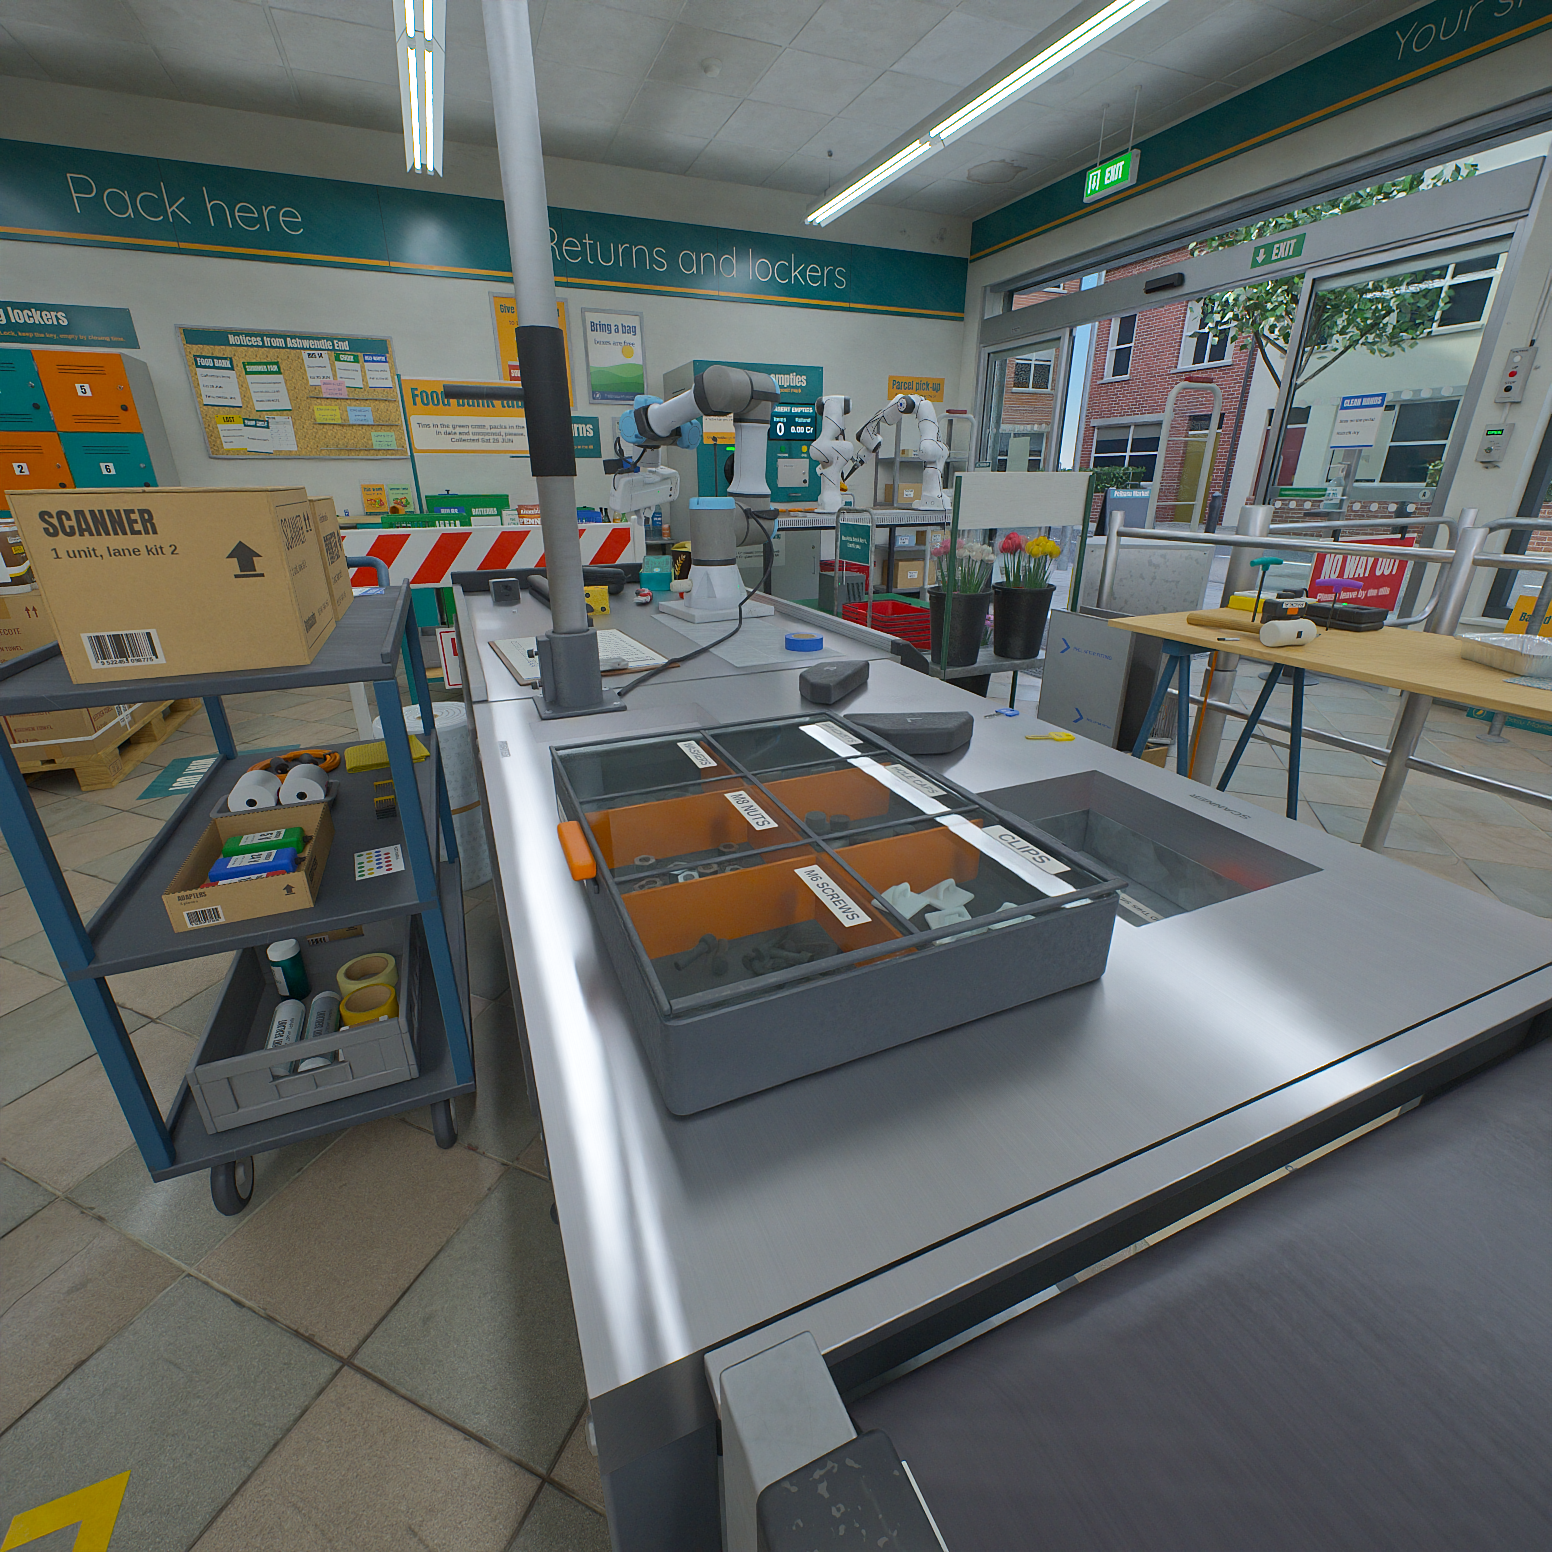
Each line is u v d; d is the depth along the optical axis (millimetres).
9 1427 937
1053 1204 278
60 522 836
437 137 4042
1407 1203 278
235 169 4491
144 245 4448
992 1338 243
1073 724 2468
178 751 3277
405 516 3681
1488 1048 443
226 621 927
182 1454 909
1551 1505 196
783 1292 250
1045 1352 233
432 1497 869
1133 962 418
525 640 1244
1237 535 2236
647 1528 260
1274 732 3426
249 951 1412
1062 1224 271
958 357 6744
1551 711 1187
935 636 2737
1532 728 3407
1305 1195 284
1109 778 678
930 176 5464
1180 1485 201
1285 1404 218
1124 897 642
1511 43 3211
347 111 4440
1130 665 2236
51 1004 1694
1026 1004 385
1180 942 435
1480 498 3543
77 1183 1262
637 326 5636
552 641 847
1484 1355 230
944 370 6733
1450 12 3375
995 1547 189
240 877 1100
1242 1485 200
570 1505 861
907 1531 159
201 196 4473
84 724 2787
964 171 5372
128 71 3992
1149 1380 224
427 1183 1257
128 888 1131
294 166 4599
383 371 5103
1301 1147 383
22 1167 1291
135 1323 1050
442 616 5784
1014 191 5758
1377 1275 253
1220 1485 200
